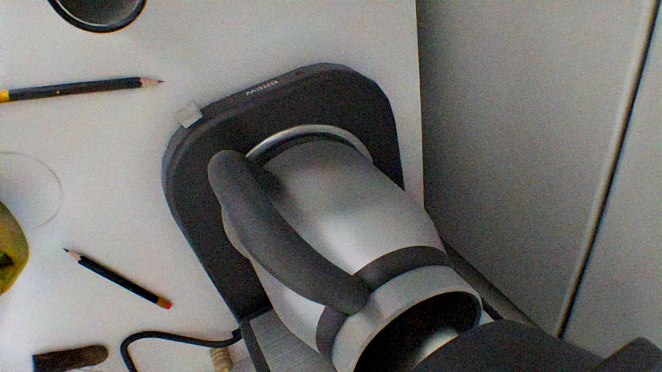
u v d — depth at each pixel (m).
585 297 0.338
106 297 0.349
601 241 0.302
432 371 0.162
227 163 0.214
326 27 0.315
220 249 0.331
